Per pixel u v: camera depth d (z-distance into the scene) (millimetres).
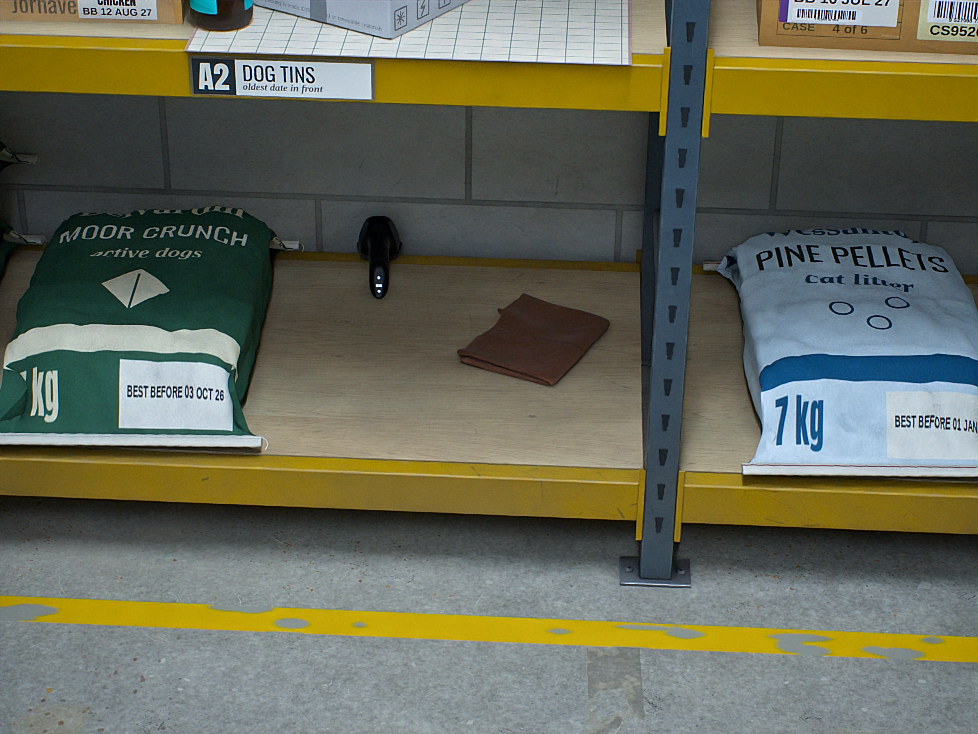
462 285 2967
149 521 2699
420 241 3073
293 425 2627
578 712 2372
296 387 2710
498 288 2960
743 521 2541
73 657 2448
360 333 2839
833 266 2752
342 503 2560
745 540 2677
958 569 2627
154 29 2318
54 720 2348
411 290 2951
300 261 3026
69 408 2571
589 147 2981
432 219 3053
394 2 2277
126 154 3027
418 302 2920
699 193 3008
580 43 2294
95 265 2722
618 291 2956
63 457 2556
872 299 2670
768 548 2662
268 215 3065
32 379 2578
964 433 2538
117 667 2433
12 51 2278
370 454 2569
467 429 2623
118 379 2565
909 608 2553
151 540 2661
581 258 3072
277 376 2734
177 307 2635
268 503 2566
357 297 2931
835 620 2530
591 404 2681
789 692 2408
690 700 2393
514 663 2449
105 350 2570
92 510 2719
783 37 2289
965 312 2675
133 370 2568
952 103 2249
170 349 2580
